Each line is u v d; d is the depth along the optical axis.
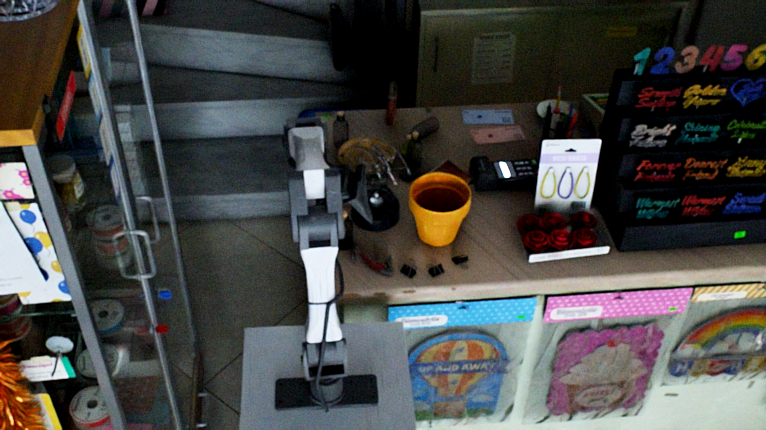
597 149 2.012
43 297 1.335
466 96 3.162
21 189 1.190
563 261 1.990
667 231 1.984
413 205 1.942
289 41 3.388
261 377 1.725
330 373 1.639
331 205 1.494
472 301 2.020
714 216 1.995
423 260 1.984
